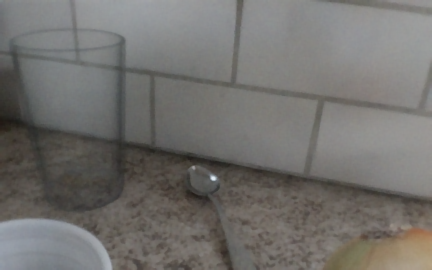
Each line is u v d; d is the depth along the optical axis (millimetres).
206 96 315
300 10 267
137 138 353
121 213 263
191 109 324
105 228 247
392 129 285
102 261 160
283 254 236
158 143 349
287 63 285
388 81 271
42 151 338
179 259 226
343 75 278
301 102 295
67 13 317
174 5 289
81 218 255
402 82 269
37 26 330
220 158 339
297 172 323
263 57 288
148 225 253
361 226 268
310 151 313
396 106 279
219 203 263
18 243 180
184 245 237
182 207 274
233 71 301
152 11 296
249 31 283
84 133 369
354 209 288
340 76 279
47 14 322
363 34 262
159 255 228
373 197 305
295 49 279
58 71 344
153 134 348
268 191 302
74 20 319
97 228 247
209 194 278
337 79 280
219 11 282
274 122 309
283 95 297
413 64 261
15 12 330
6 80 366
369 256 144
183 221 259
